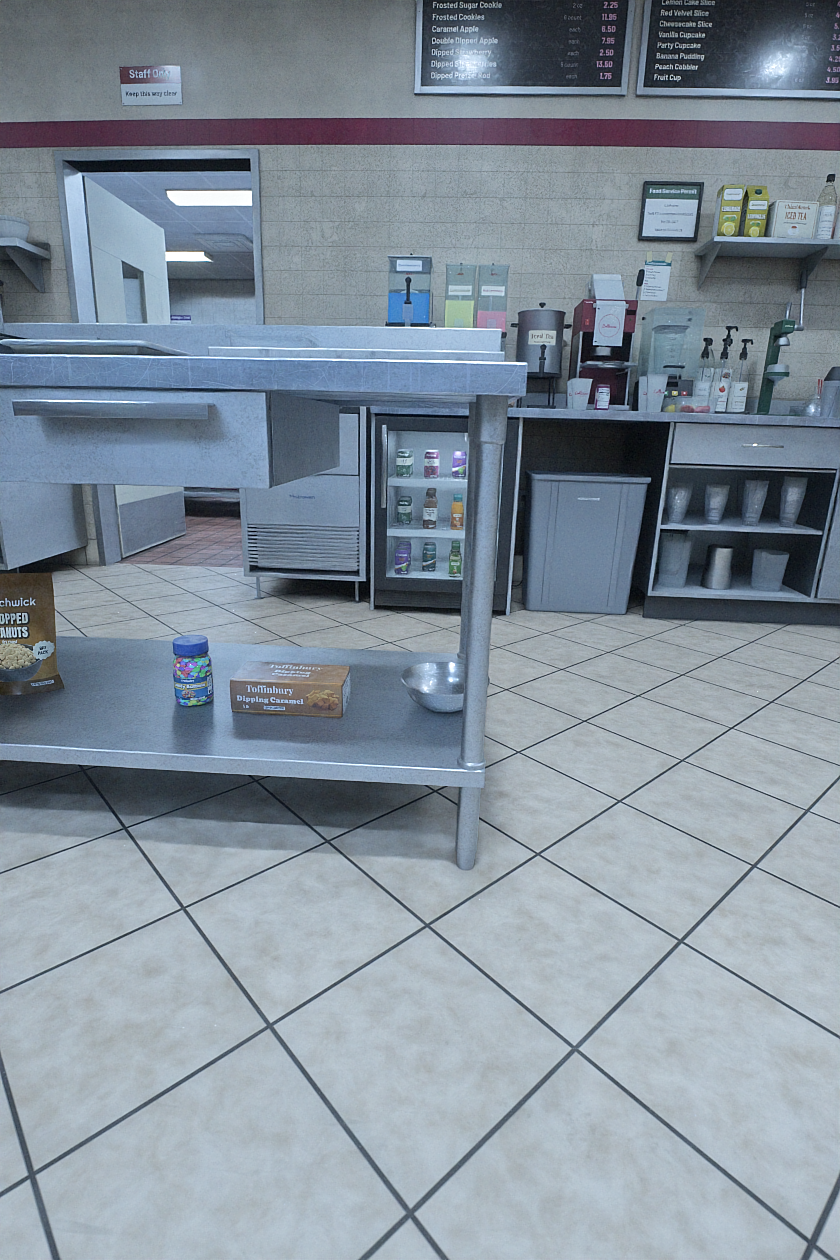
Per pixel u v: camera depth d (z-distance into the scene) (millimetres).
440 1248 645
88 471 1004
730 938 1065
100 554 3689
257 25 2903
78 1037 861
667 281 3108
